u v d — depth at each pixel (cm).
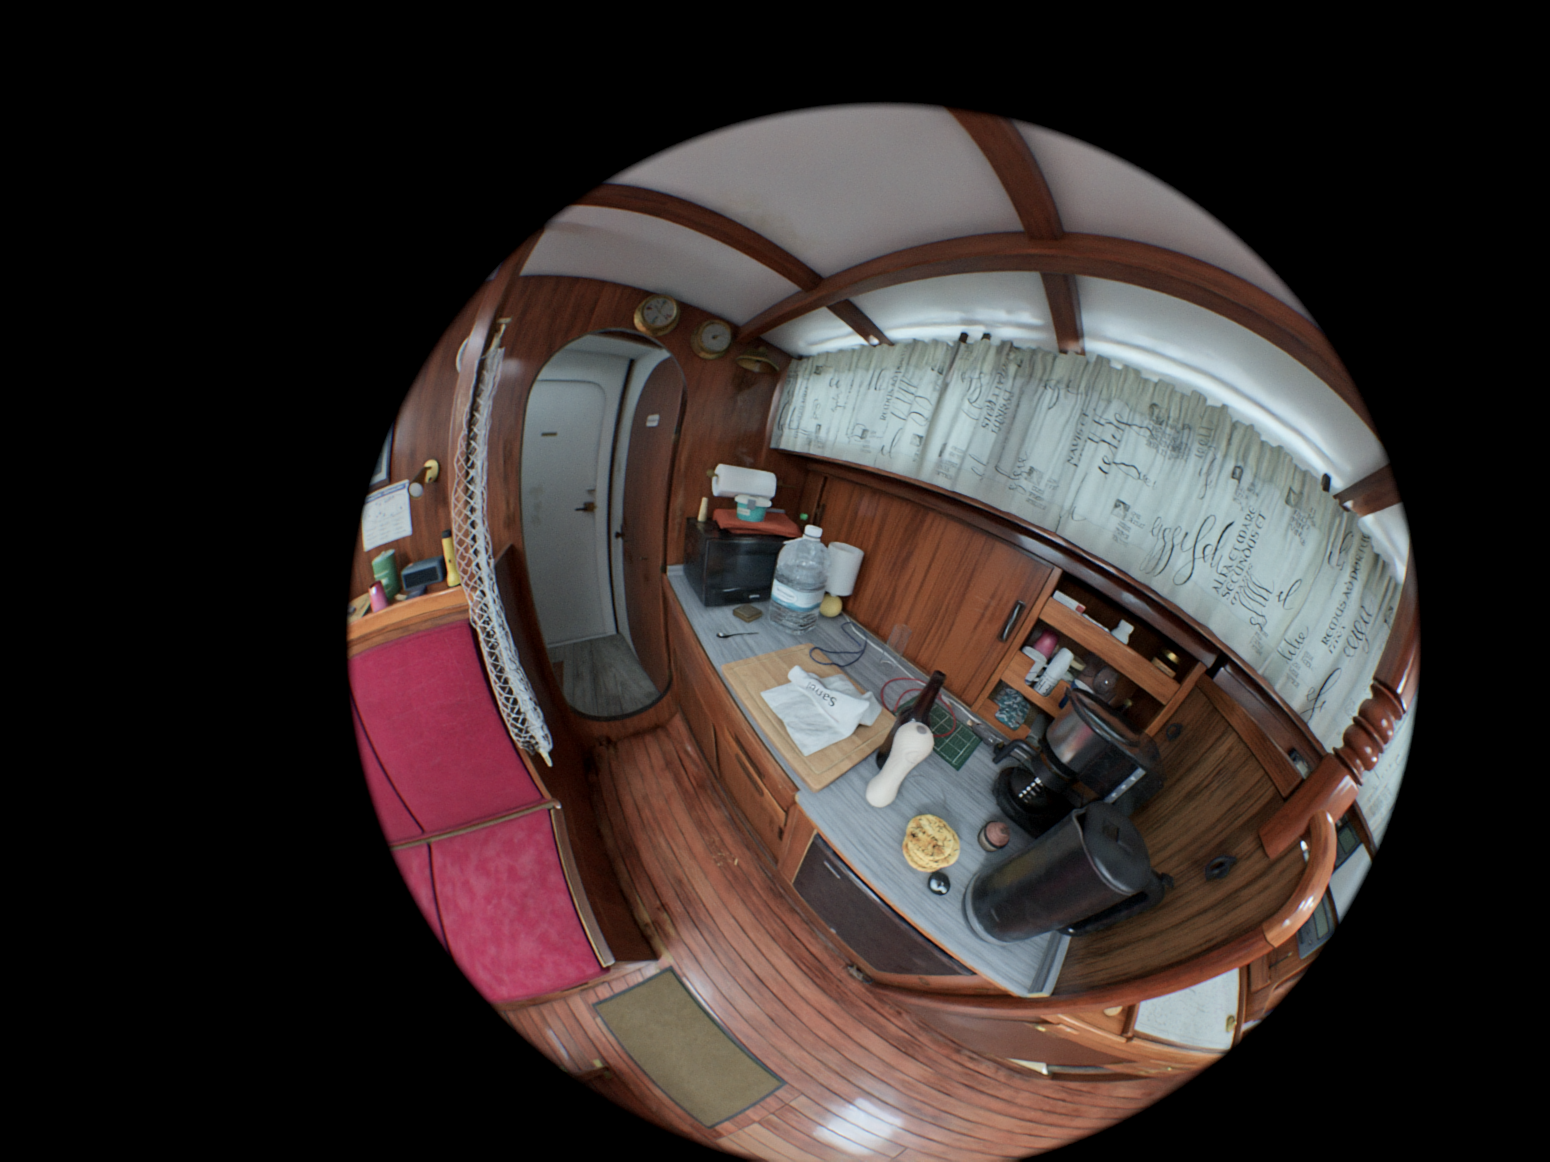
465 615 23.2
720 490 84.4
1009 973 25.1
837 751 56.4
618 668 142.7
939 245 18.1
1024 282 21.2
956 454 52.4
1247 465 17.2
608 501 118.3
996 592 77.3
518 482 34.6
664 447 74.1
